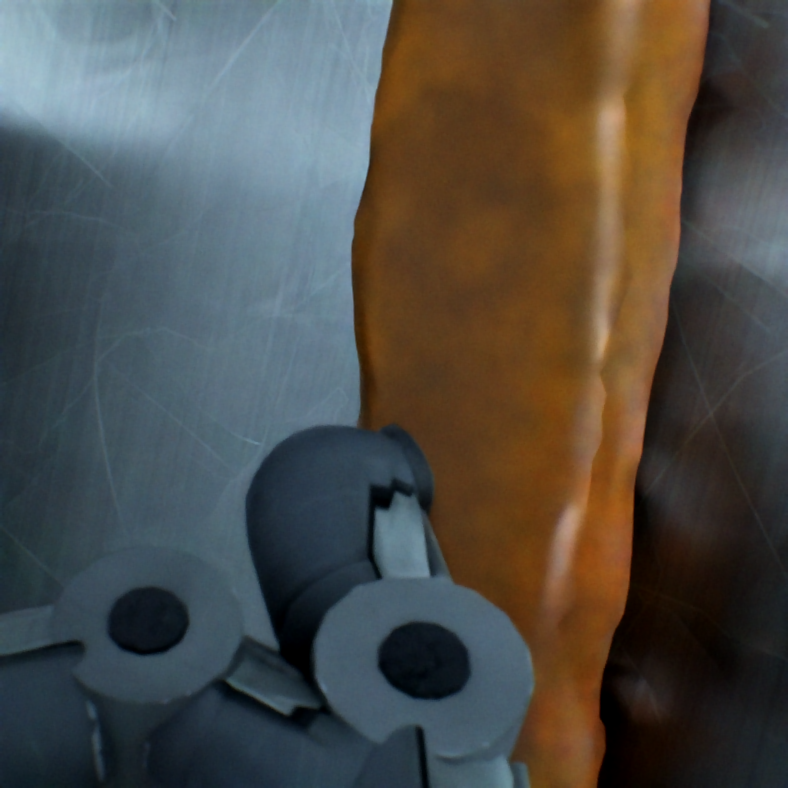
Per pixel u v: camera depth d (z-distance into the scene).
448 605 0.136
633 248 0.196
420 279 0.205
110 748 0.131
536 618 0.202
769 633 0.214
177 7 0.252
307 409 0.246
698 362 0.216
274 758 0.125
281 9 0.243
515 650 0.134
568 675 0.205
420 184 0.205
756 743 0.216
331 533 0.142
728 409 0.215
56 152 0.266
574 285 0.196
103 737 0.129
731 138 0.212
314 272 0.244
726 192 0.213
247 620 0.255
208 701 0.127
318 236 0.243
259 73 0.246
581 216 0.195
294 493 0.146
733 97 0.211
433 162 0.203
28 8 0.267
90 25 0.261
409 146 0.205
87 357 0.266
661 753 0.223
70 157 0.265
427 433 0.207
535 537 0.201
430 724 0.128
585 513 0.200
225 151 0.250
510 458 0.201
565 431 0.199
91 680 0.127
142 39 0.256
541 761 0.205
